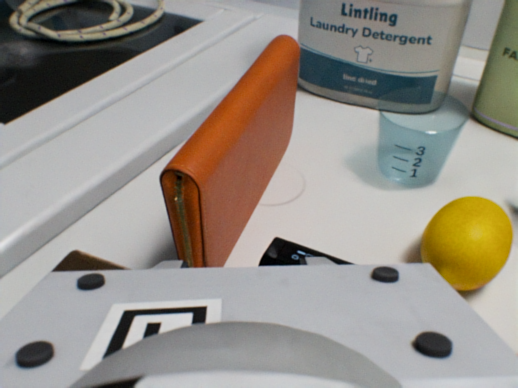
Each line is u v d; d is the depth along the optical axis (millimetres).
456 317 90
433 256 297
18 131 473
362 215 374
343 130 470
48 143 461
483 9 566
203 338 63
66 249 351
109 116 498
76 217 411
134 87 550
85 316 93
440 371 74
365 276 109
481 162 425
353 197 391
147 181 412
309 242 352
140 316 92
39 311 96
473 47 583
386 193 394
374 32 448
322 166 425
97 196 424
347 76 488
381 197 390
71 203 401
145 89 544
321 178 411
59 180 416
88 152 448
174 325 89
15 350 82
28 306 98
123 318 92
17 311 96
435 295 99
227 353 59
